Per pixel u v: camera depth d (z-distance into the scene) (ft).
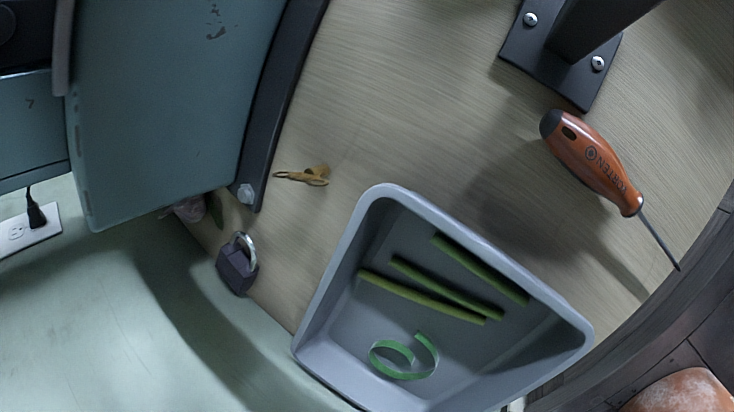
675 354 0.382
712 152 0.174
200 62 0.408
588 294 0.404
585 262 0.396
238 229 0.873
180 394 0.565
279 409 0.684
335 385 0.712
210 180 0.639
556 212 0.406
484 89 0.405
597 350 0.711
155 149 0.432
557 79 0.319
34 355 0.309
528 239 0.449
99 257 0.735
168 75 0.363
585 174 0.307
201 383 0.633
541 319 0.465
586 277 0.400
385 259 0.610
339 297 0.700
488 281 0.479
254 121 0.647
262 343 0.866
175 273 0.909
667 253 0.259
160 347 0.648
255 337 0.873
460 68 0.411
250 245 0.779
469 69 0.404
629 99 0.265
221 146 0.608
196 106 0.469
